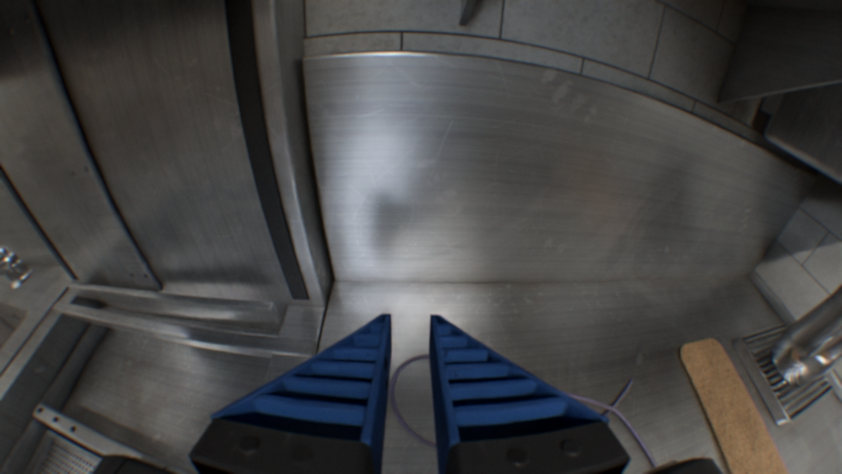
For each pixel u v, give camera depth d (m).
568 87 0.250
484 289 0.425
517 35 0.241
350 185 0.326
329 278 0.415
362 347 0.094
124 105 0.185
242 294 0.379
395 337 0.359
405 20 0.232
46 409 0.208
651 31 0.213
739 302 0.403
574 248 0.395
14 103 0.134
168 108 0.200
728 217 0.352
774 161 0.268
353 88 0.254
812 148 0.165
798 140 0.183
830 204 0.250
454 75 0.248
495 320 0.384
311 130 0.280
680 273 0.444
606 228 0.372
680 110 0.248
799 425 0.193
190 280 0.360
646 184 0.322
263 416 0.064
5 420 0.155
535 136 0.289
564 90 0.253
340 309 0.387
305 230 0.312
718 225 0.365
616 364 0.326
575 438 0.051
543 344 0.355
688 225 0.366
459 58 0.237
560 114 0.271
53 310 0.304
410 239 0.380
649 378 0.305
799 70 0.124
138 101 0.187
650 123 0.265
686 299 0.412
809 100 0.154
